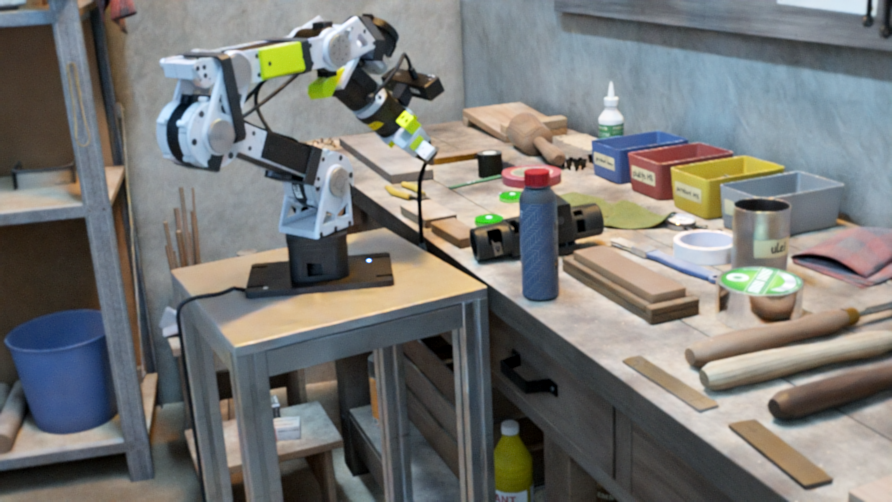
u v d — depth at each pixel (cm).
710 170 172.0
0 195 253.1
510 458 185.6
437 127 249.1
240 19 277.0
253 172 290.4
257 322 130.0
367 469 260.3
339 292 139.2
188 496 254.7
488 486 147.7
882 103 147.7
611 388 111.3
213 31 276.4
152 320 297.2
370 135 232.7
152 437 285.9
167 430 289.5
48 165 274.9
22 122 270.1
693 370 109.9
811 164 163.8
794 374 107.7
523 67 256.9
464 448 146.9
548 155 199.9
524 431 208.2
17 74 266.3
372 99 142.8
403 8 285.6
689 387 105.1
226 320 131.3
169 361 302.1
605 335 120.4
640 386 106.9
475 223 166.2
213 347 135.0
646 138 197.4
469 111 245.6
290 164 131.9
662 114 201.6
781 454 91.1
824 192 152.0
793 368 106.0
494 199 181.8
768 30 163.8
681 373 109.4
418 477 219.9
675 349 115.5
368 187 195.1
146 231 289.0
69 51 228.1
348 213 142.7
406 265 148.7
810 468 88.6
